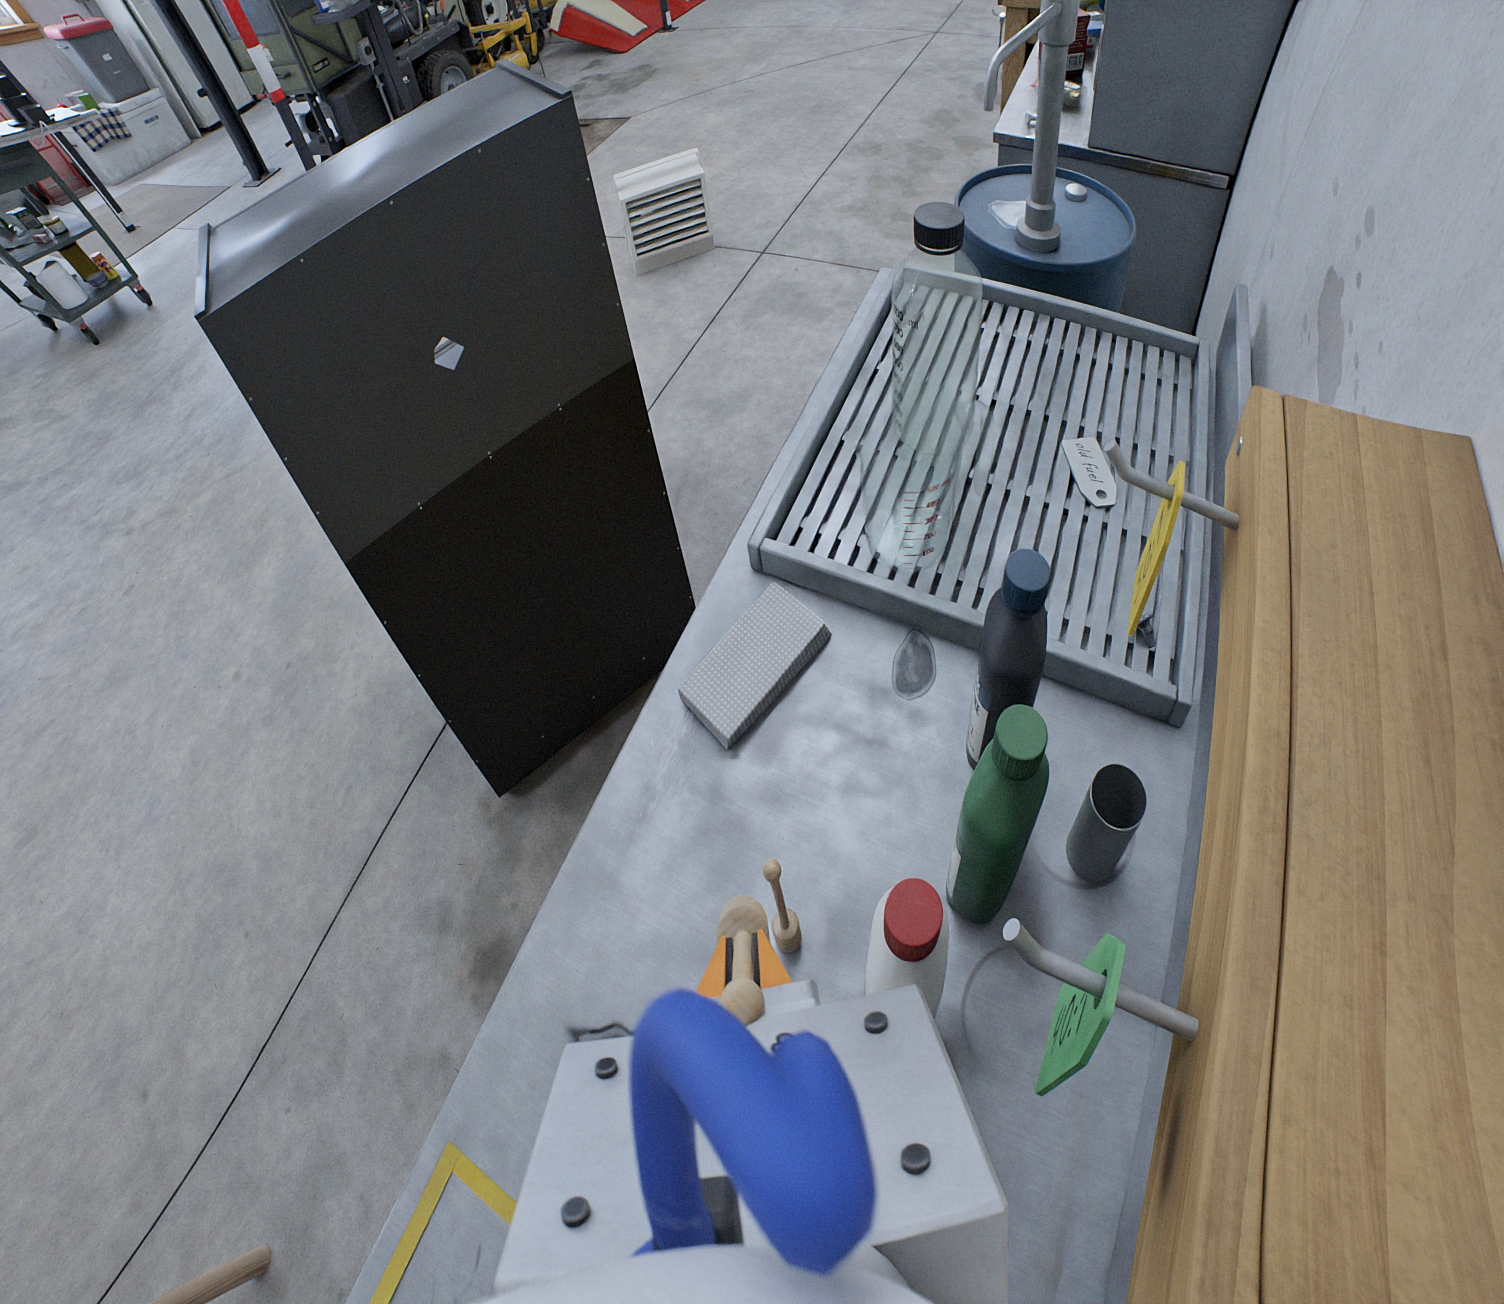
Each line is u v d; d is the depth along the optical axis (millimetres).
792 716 623
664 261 2862
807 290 2608
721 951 231
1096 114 1076
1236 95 952
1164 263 1179
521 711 1532
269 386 879
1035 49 1415
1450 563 258
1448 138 387
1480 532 264
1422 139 417
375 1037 1422
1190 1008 223
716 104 3864
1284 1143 172
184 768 1906
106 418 3317
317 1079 1383
